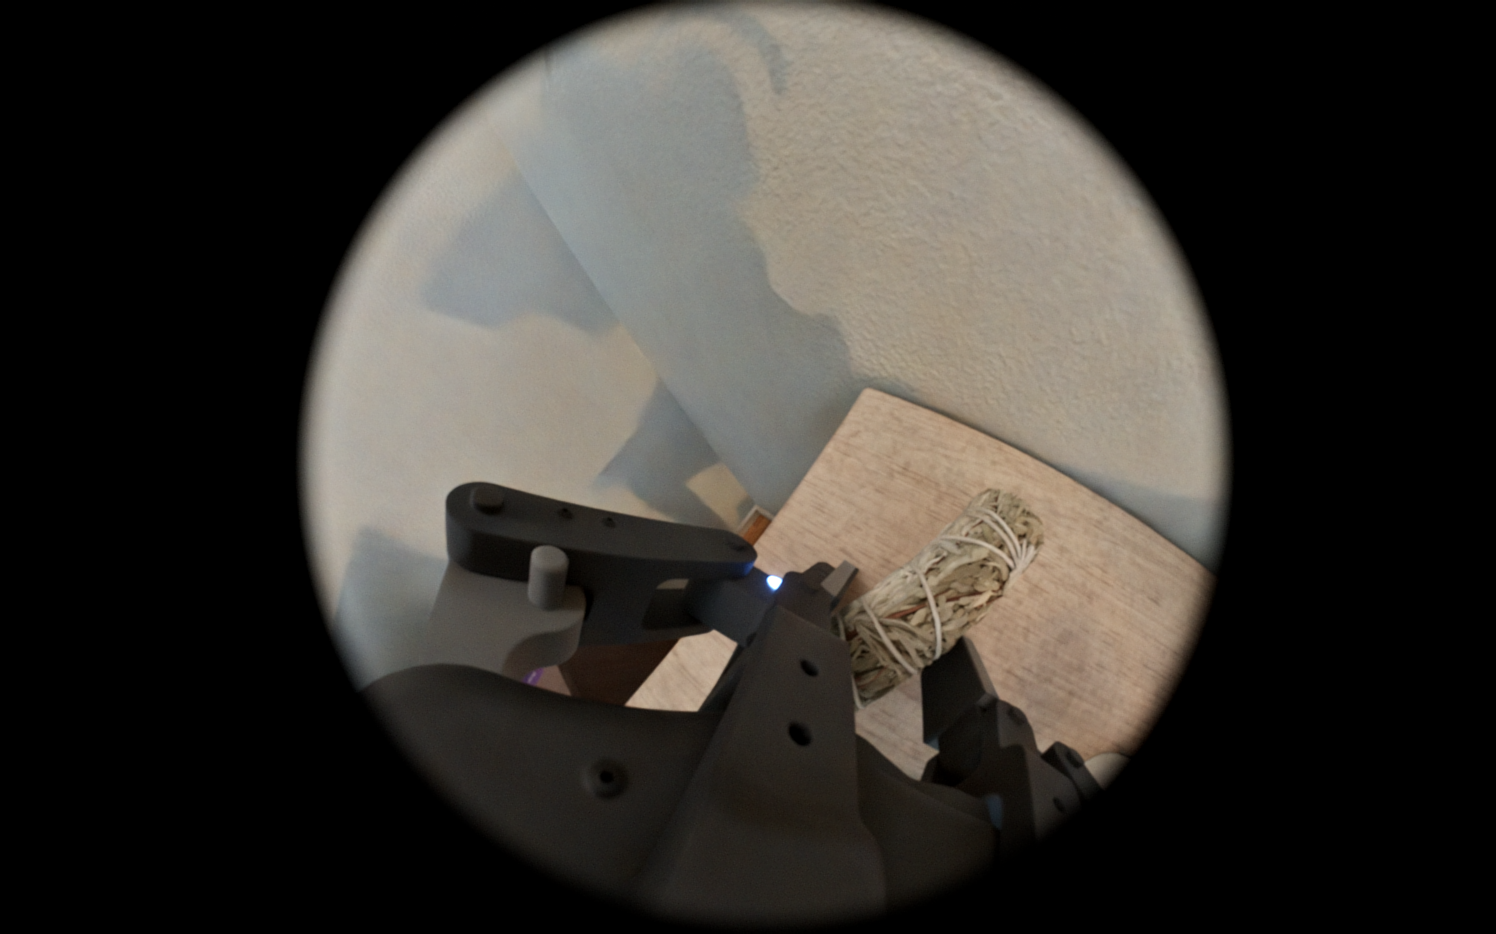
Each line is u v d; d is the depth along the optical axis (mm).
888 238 78
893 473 119
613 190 120
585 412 362
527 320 234
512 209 143
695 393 392
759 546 120
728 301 175
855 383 167
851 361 153
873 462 125
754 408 303
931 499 106
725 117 56
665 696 90
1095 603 51
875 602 71
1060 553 70
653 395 453
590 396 359
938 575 65
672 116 60
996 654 63
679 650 102
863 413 142
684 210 117
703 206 109
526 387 271
